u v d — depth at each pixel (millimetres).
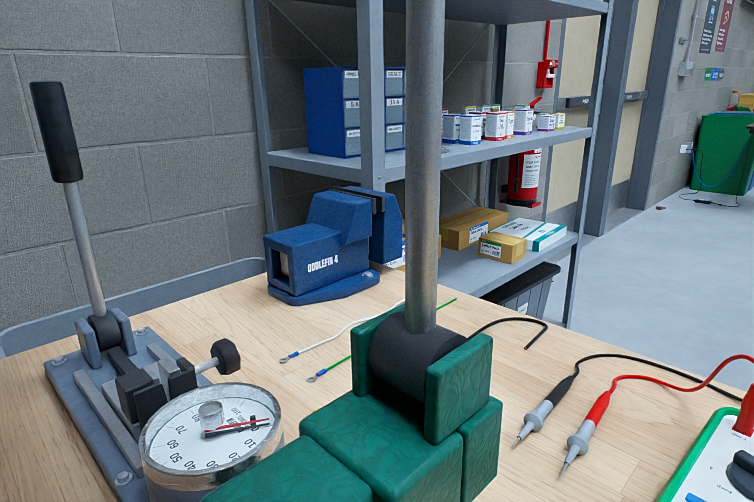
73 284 1114
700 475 323
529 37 2268
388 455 188
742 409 358
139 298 951
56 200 1052
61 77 1008
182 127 1210
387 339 207
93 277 475
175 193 1235
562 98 2868
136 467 346
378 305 645
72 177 436
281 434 324
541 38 2347
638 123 4078
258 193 1411
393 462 184
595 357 514
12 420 436
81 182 1078
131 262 1196
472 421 205
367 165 1035
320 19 1427
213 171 1296
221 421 316
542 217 2810
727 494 308
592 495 346
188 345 555
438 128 176
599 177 3454
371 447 192
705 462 334
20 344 821
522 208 2607
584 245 3404
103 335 481
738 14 5083
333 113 1191
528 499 344
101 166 1100
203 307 649
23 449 401
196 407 353
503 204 2450
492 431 216
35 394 472
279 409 331
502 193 2418
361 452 189
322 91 1202
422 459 185
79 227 456
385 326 212
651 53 3891
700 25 4193
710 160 4801
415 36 165
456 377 189
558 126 1788
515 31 2173
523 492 350
